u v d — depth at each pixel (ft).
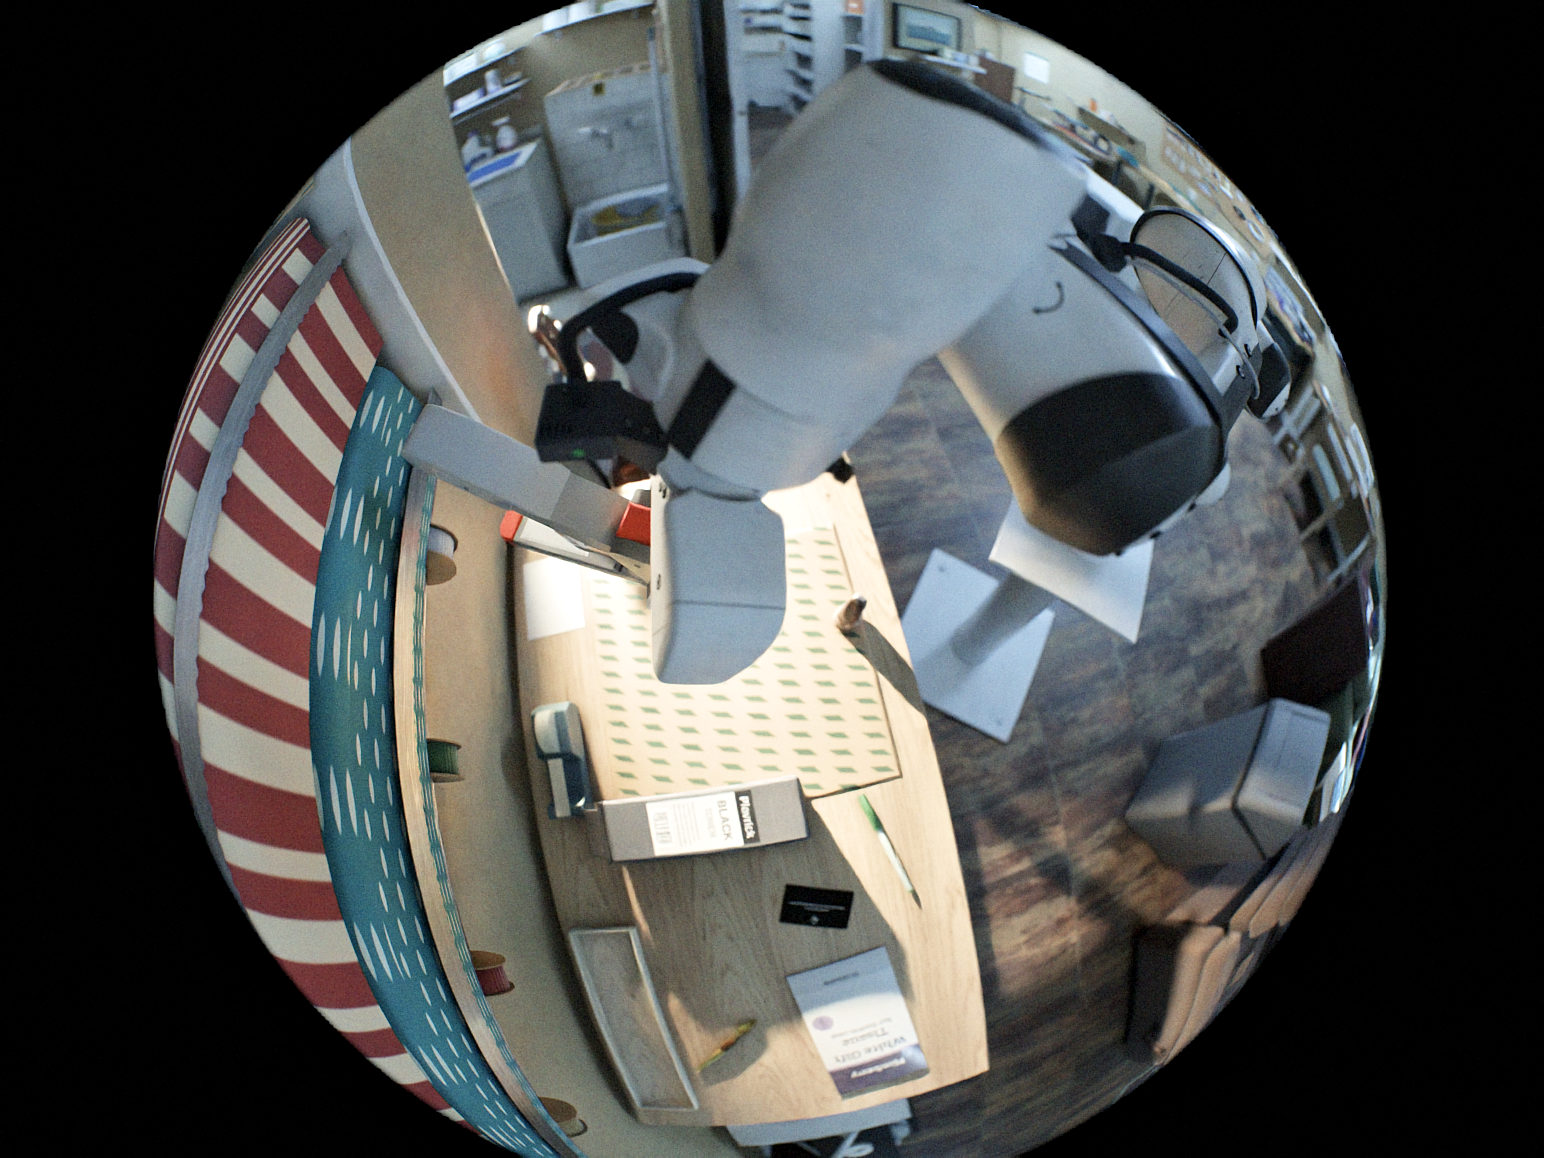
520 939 1.563
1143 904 4.014
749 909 1.890
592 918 1.862
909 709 2.186
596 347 6.993
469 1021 0.644
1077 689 5.070
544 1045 1.256
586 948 1.792
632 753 2.140
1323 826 1.717
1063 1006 3.626
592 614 2.371
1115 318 0.447
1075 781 4.700
